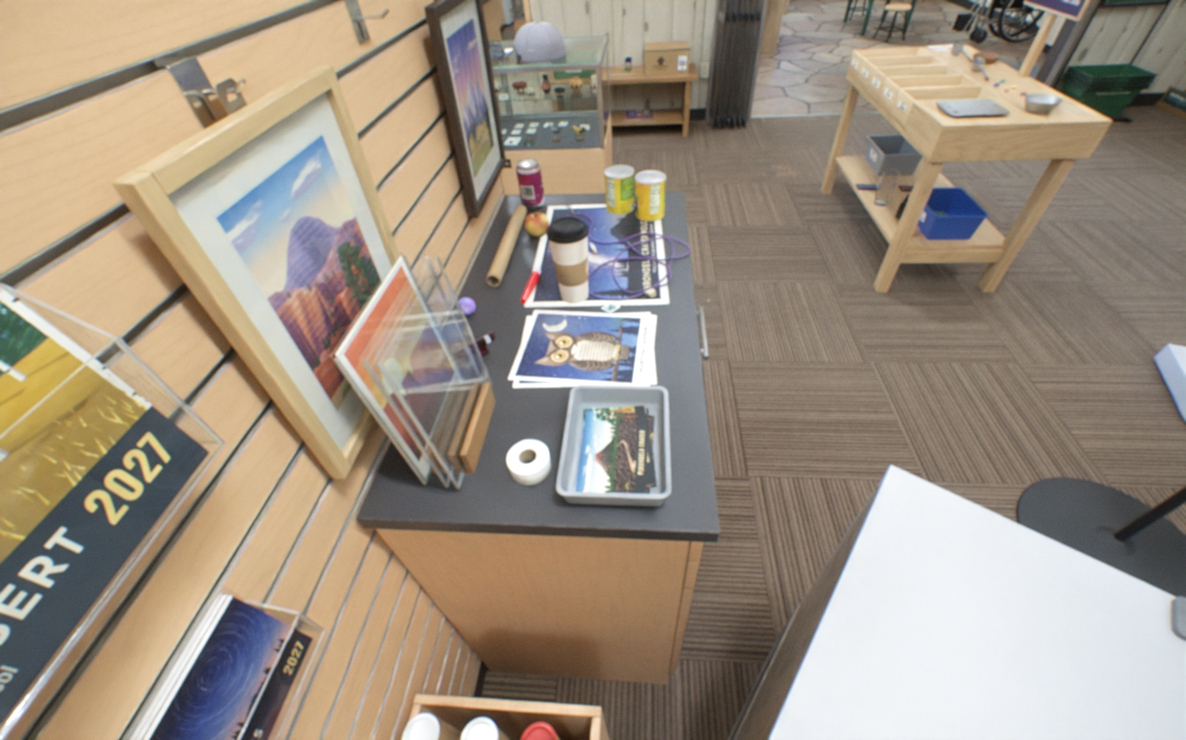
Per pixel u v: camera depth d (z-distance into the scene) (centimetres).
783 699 58.4
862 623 60.8
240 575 51.0
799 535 157.9
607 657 116.8
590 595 88.9
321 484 63.6
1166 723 52.4
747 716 100.1
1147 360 203.5
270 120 48.0
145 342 41.0
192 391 45.3
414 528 70.8
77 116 35.9
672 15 378.9
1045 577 63.5
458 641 111.9
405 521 69.4
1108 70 379.3
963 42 567.7
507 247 115.4
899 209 245.6
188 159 39.5
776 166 356.1
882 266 239.3
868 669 57.3
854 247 275.2
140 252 40.5
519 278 111.0
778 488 170.3
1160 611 60.0
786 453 180.4
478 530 69.9
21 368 29.6
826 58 550.5
